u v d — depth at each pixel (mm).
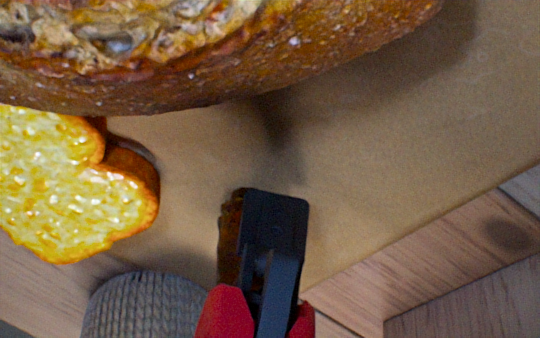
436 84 639
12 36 484
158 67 470
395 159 682
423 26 609
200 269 757
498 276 755
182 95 498
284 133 667
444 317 768
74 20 462
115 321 733
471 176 693
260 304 616
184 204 711
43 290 773
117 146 671
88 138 642
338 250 743
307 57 494
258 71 493
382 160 683
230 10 462
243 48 472
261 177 693
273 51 482
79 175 663
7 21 472
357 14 485
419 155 680
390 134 667
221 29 462
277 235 666
